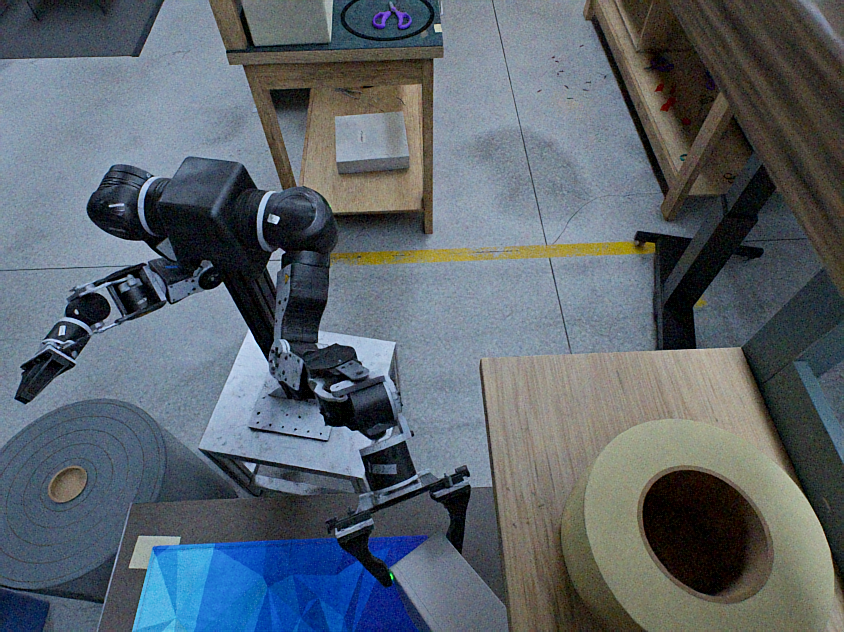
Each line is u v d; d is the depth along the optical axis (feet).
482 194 8.308
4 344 6.895
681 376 1.553
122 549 2.808
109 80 10.142
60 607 5.213
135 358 6.750
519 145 8.946
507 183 8.438
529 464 1.414
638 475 1.161
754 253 7.193
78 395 6.474
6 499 3.832
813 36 0.245
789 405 1.412
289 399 4.678
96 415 4.182
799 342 1.370
